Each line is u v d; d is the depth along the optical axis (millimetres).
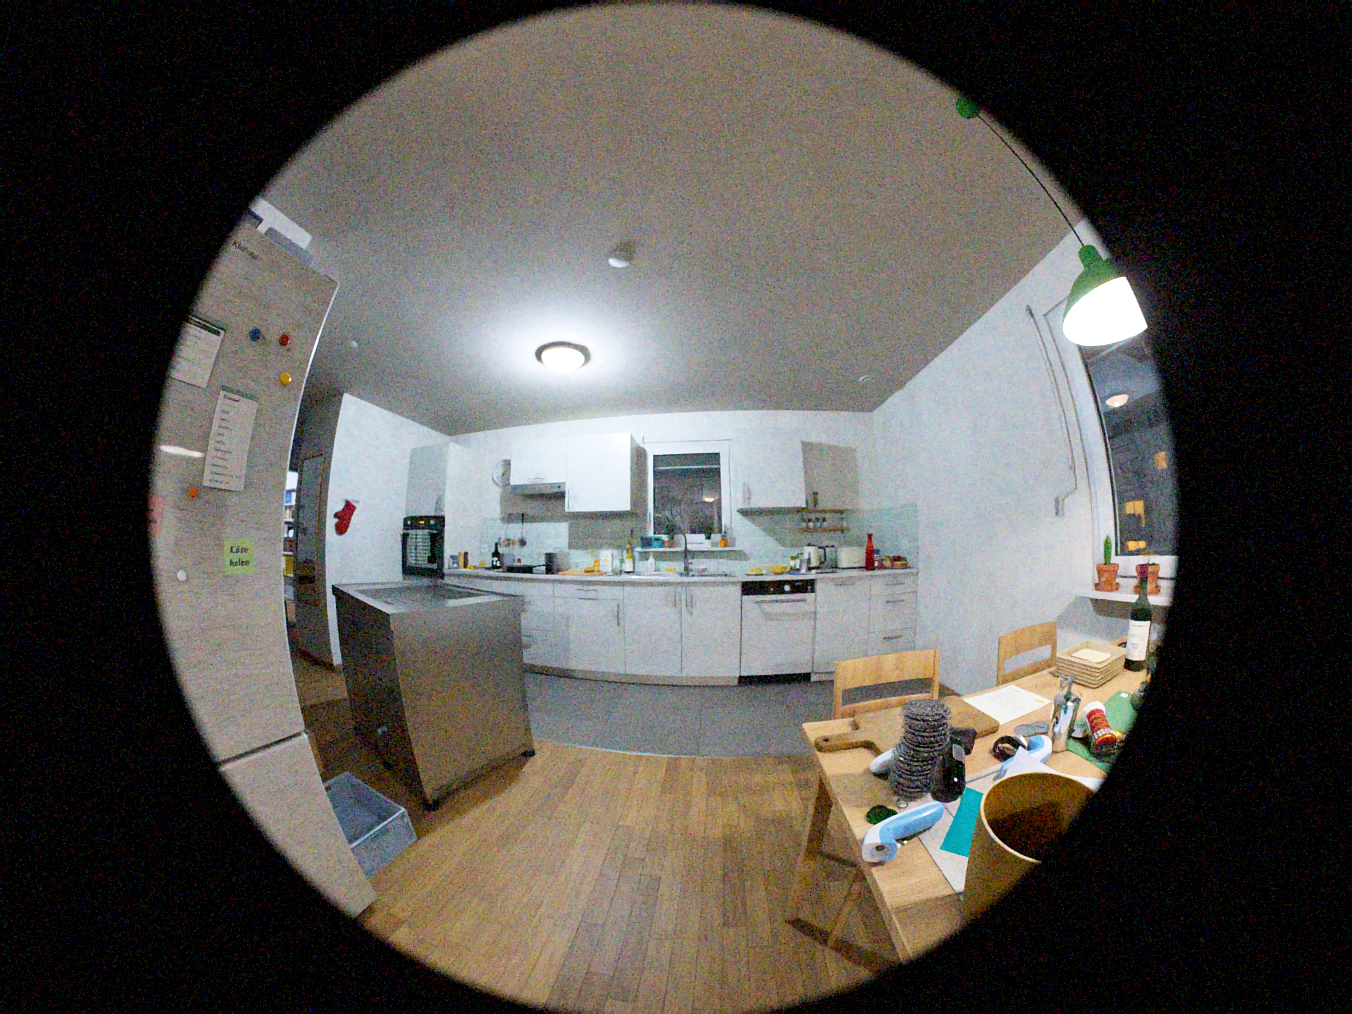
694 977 366
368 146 471
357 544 2384
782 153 737
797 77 441
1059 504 983
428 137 541
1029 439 1161
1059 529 983
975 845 143
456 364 2113
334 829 401
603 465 3028
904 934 128
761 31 312
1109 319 298
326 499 2075
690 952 453
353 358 1722
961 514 1808
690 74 477
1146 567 345
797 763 1405
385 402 2516
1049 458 1033
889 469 2834
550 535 3399
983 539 1580
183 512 248
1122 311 256
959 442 1786
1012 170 449
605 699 2298
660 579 2605
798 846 848
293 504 3873
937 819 267
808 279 1399
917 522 2374
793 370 2388
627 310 1725
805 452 3151
